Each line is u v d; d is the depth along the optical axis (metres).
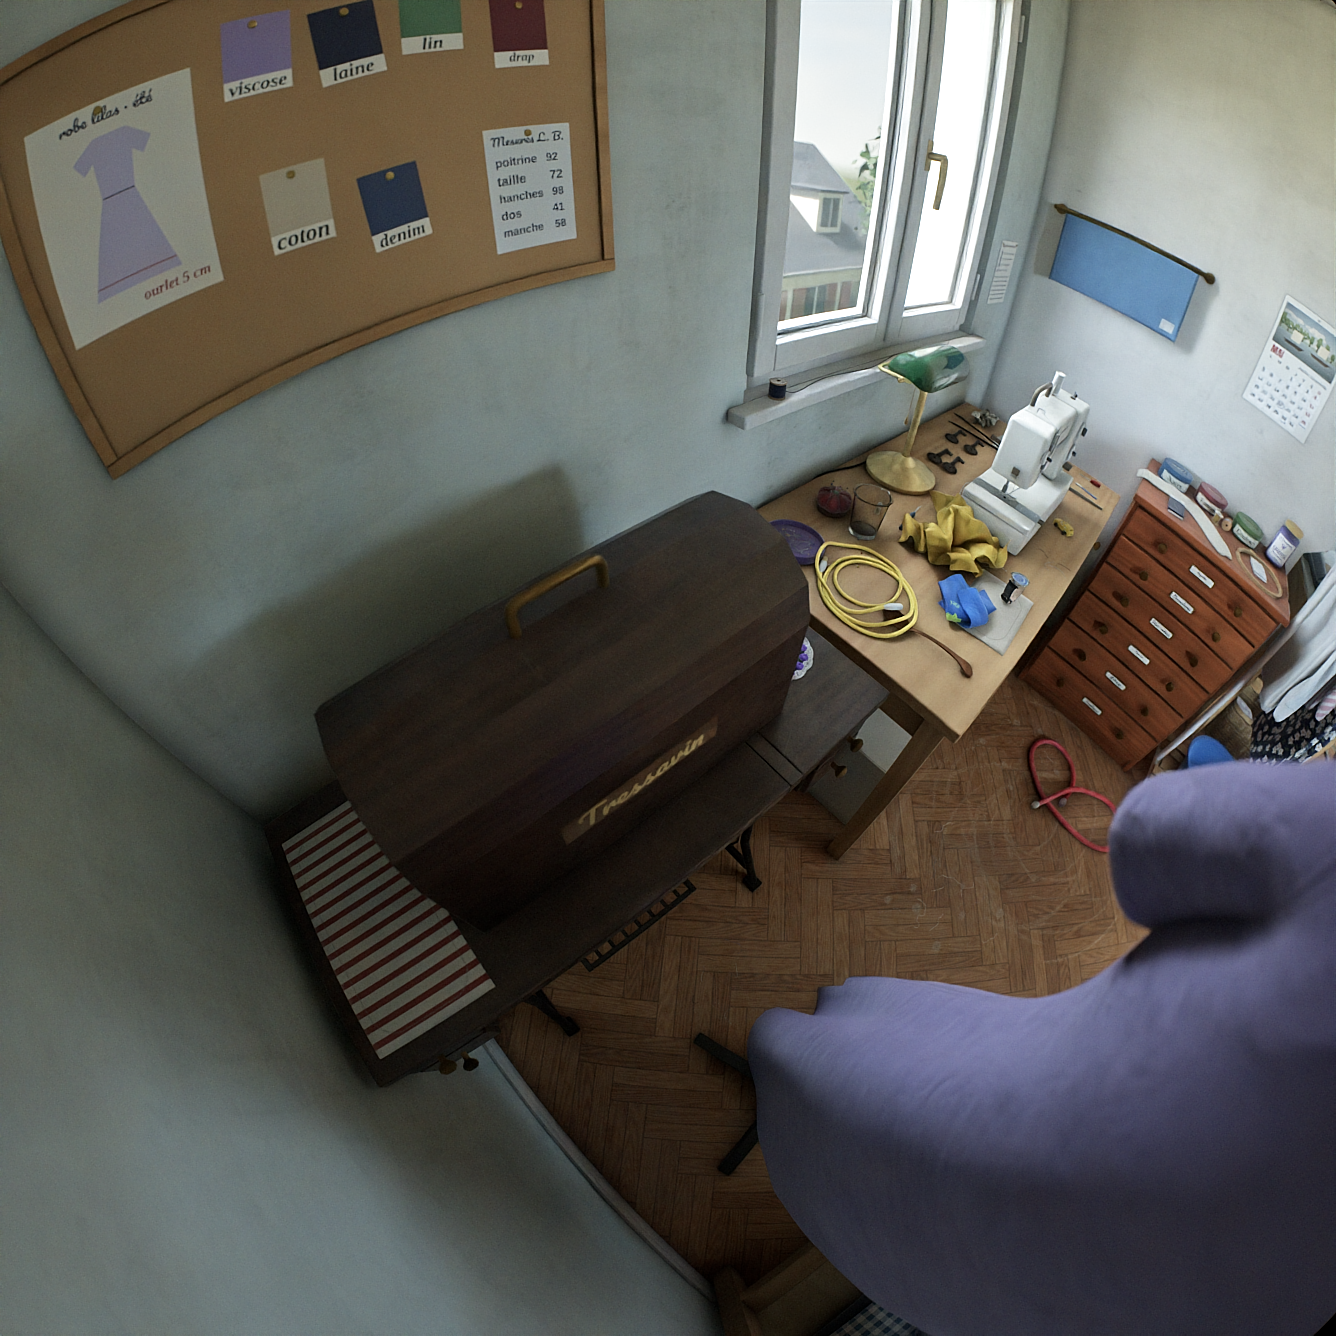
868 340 1.018
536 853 0.541
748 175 0.572
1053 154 0.892
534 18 0.283
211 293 0.309
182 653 0.501
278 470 0.475
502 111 0.351
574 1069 1.065
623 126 0.437
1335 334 0.496
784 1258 0.742
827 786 1.413
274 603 0.563
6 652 0.272
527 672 0.479
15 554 0.288
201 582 0.477
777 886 1.348
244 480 0.453
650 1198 0.862
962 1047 0.284
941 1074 0.266
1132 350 1.096
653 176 0.507
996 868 1.328
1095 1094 0.132
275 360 0.394
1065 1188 0.114
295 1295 0.148
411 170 0.349
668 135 0.472
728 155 0.533
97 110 0.119
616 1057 1.086
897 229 0.829
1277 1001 0.070
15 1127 0.075
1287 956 0.075
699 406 0.834
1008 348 1.449
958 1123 0.212
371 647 0.710
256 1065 0.340
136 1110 0.174
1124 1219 0.078
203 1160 0.194
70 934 0.221
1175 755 1.413
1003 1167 0.157
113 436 0.315
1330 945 0.058
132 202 0.202
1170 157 0.618
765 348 0.852
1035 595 0.968
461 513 0.680
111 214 0.195
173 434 0.358
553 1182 0.695
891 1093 0.299
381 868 0.643
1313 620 0.813
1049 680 1.602
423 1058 0.498
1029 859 1.333
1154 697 1.262
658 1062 1.078
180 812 0.501
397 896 0.620
